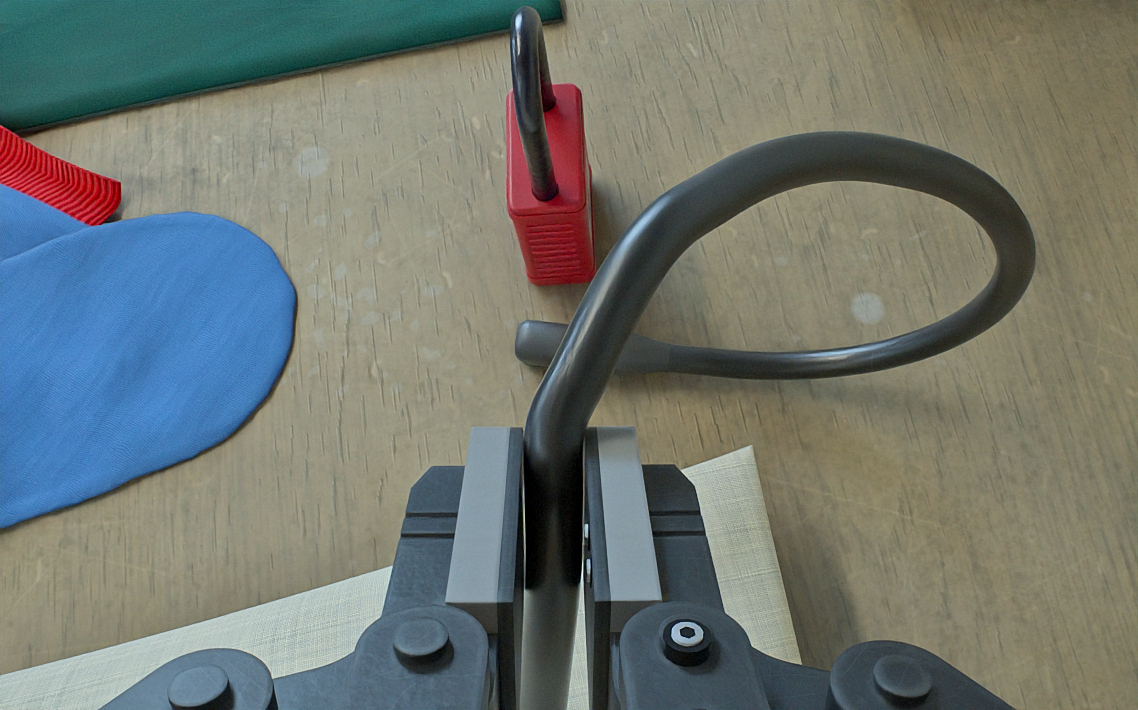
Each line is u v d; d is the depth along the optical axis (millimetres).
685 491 116
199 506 260
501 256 279
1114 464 245
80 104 307
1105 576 236
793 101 290
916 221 273
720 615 89
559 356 118
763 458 253
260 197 293
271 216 290
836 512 247
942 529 243
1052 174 275
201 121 304
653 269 119
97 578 255
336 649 189
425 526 109
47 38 317
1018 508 244
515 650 97
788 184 133
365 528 255
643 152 288
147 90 306
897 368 259
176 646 198
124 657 199
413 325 274
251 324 275
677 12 305
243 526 257
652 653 84
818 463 252
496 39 306
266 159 297
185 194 295
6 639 251
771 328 265
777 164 130
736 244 275
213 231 287
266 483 261
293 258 284
